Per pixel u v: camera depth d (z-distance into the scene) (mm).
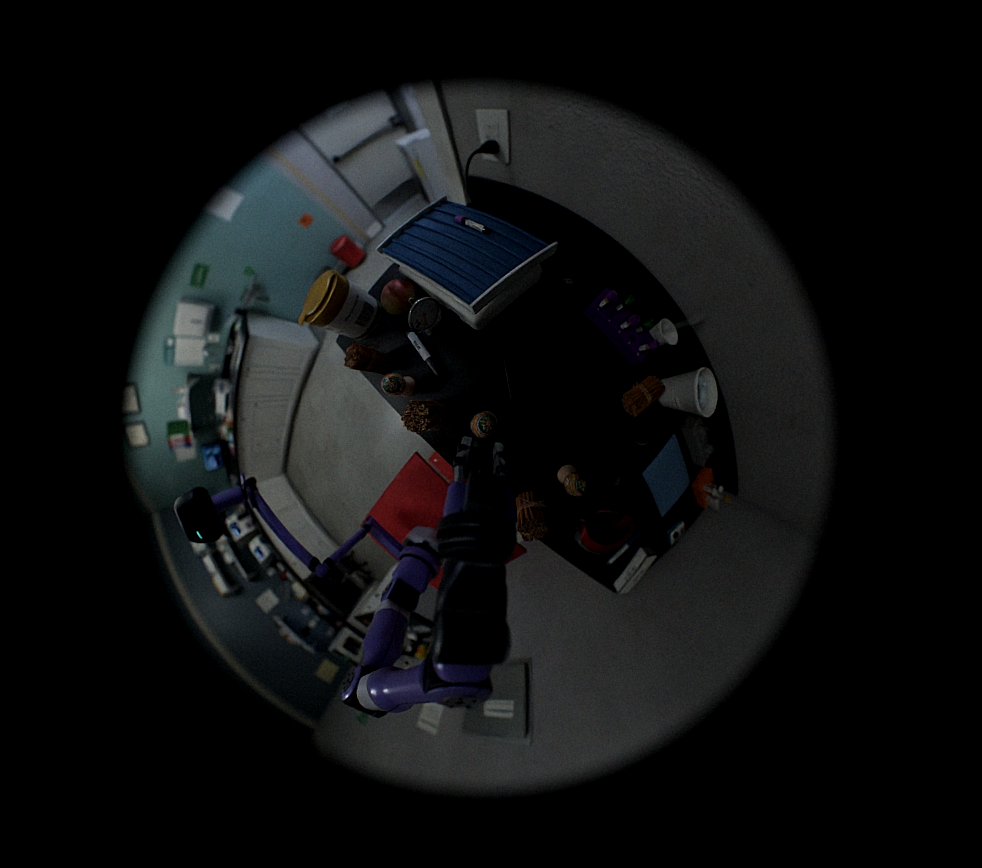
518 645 484
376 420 1371
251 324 499
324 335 1289
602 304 229
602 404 310
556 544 381
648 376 262
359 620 803
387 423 1362
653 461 308
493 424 277
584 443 330
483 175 132
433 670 53
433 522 456
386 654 114
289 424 1530
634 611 295
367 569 1877
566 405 312
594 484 342
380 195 587
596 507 351
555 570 779
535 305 290
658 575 327
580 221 158
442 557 424
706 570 177
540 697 187
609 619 342
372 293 317
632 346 242
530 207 185
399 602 245
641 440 309
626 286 230
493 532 115
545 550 978
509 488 367
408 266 201
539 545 1063
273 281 523
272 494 1357
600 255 209
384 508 472
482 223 162
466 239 178
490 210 233
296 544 183
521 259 176
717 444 237
